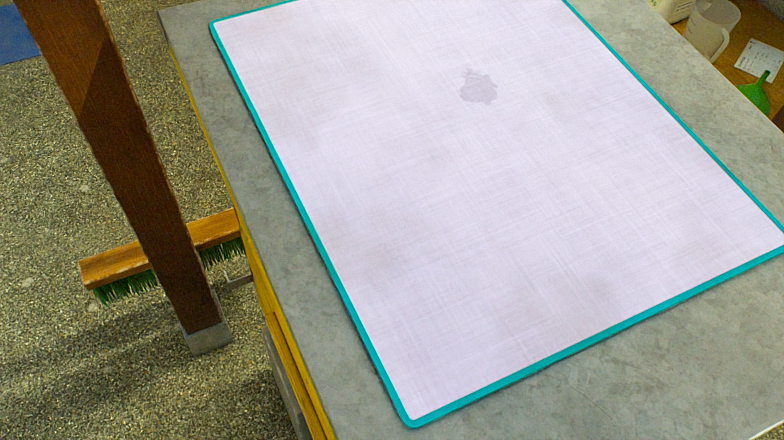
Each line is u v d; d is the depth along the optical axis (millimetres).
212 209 1660
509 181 518
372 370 431
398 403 415
